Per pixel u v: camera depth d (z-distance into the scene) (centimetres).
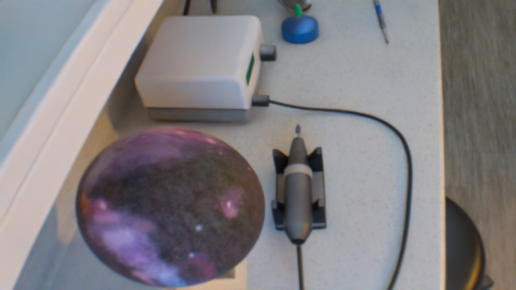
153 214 43.6
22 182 17.6
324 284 56.1
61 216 60.1
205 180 45.7
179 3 93.9
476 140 173.4
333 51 84.2
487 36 211.4
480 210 153.8
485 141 172.8
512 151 169.2
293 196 58.9
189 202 44.4
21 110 18.4
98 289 56.0
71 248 60.0
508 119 179.2
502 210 153.3
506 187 159.2
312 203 59.5
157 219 43.5
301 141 66.8
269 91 78.3
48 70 19.9
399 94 76.8
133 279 46.4
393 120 73.2
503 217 151.5
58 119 19.7
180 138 48.3
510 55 202.7
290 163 63.5
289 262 58.2
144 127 74.1
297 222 56.0
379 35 86.5
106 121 70.7
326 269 57.4
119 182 44.7
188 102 71.2
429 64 81.1
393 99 76.1
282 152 65.4
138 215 43.5
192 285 47.9
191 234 44.1
